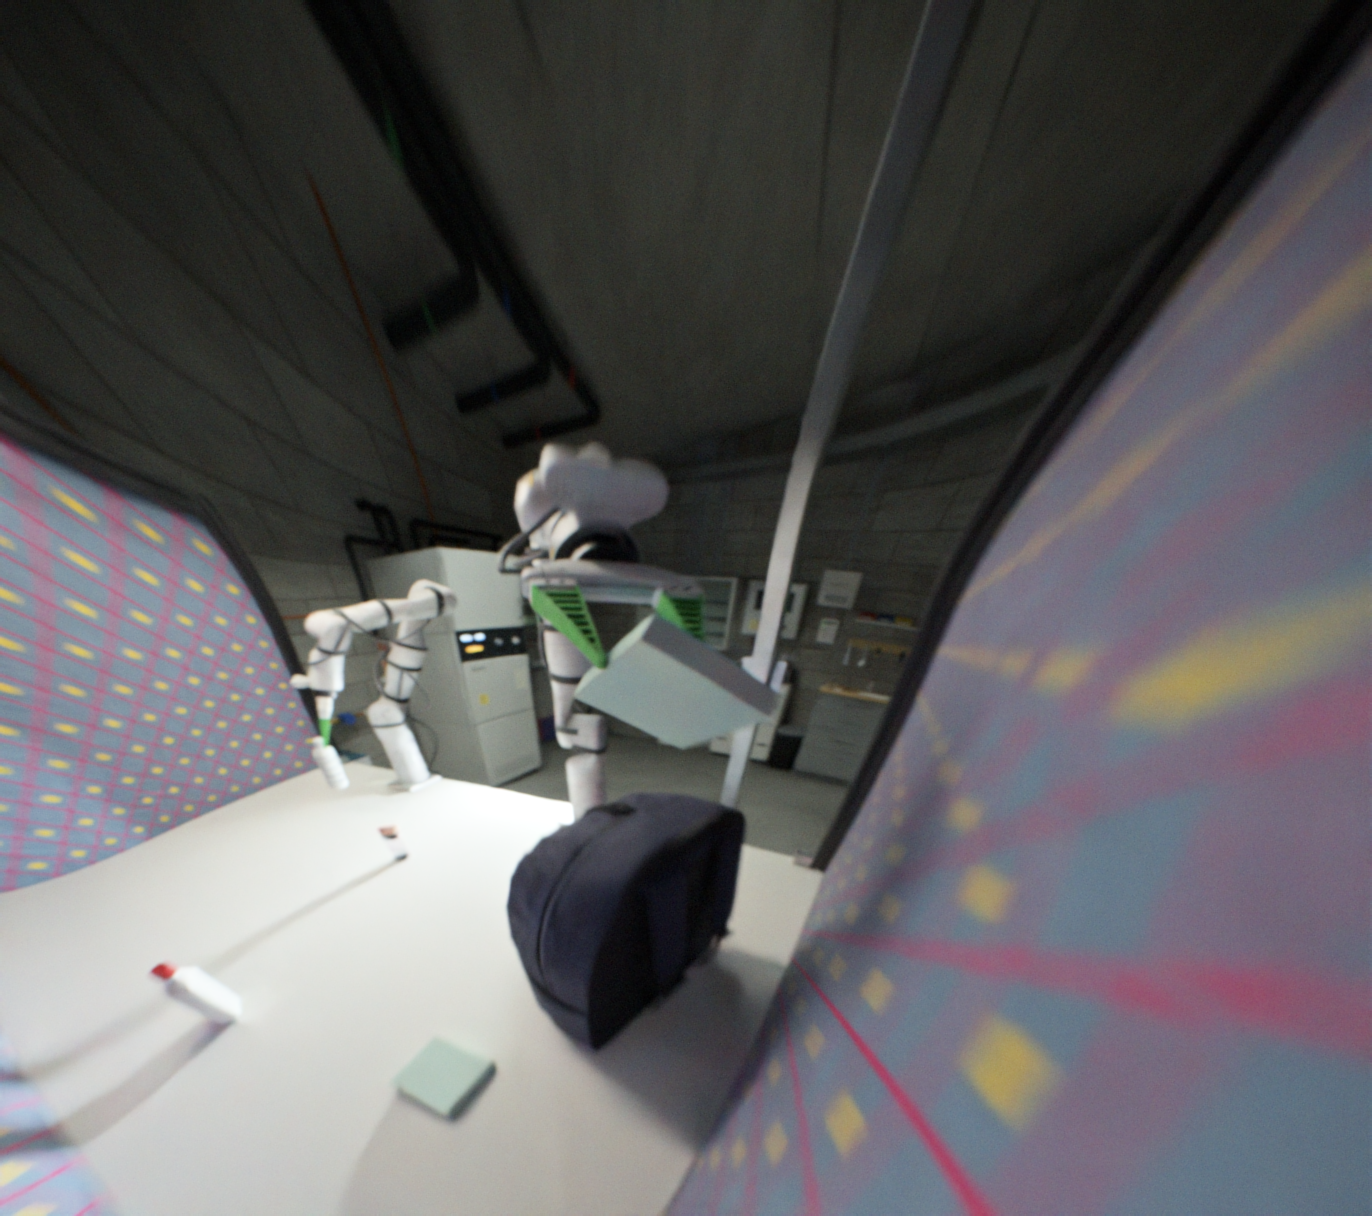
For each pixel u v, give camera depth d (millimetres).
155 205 1180
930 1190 78
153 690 875
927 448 1697
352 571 1695
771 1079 327
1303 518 73
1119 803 76
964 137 1204
